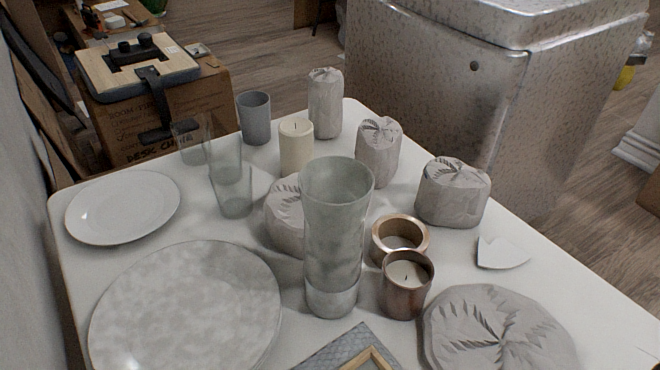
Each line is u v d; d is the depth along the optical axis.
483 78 1.128
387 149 0.816
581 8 1.102
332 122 0.973
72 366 0.663
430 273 0.633
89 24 2.700
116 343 0.588
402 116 1.434
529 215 1.747
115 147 1.821
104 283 0.694
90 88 1.681
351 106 1.124
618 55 1.344
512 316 0.630
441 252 0.756
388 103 1.475
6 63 1.489
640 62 2.594
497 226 0.806
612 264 1.683
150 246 0.754
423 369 0.596
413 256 0.656
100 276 0.704
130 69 1.781
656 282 1.621
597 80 1.365
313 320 0.651
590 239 1.781
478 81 1.142
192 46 2.093
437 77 1.243
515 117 1.214
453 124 1.269
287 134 0.815
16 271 0.584
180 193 0.859
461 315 0.633
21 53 1.812
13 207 0.720
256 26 3.458
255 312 0.630
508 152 1.317
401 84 1.380
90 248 0.748
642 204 1.923
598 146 2.286
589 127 1.554
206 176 0.900
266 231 0.786
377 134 0.843
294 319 0.652
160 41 1.998
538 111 1.269
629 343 0.631
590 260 1.696
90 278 0.701
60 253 0.740
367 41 1.469
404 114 1.422
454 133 1.281
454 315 0.634
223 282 0.674
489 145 1.237
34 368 0.494
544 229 1.819
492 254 0.747
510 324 0.620
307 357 0.607
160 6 3.507
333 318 0.647
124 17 2.952
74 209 0.798
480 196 0.740
